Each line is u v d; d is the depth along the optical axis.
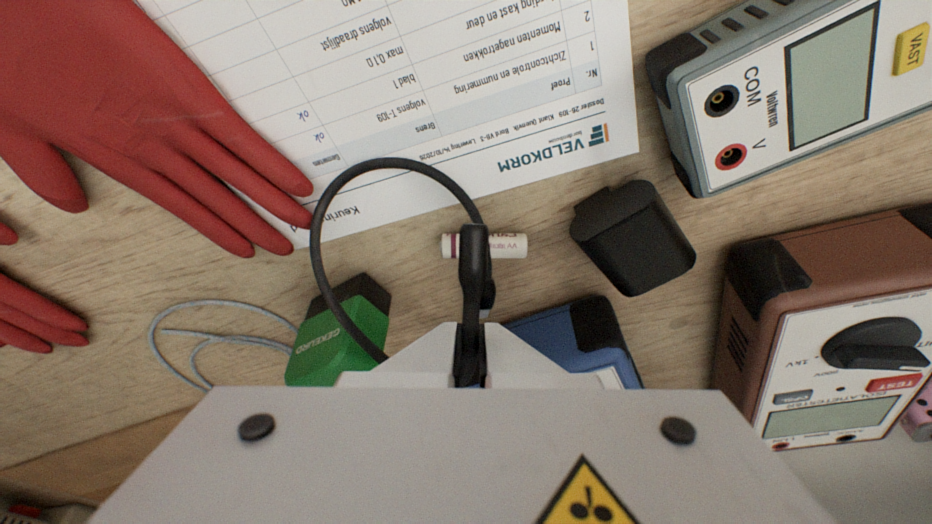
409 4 0.172
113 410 0.385
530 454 0.075
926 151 0.224
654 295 0.296
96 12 0.159
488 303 0.272
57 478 0.471
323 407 0.085
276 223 0.245
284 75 0.189
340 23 0.176
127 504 0.065
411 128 0.208
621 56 0.187
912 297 0.216
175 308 0.289
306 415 0.083
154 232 0.249
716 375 0.341
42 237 0.250
